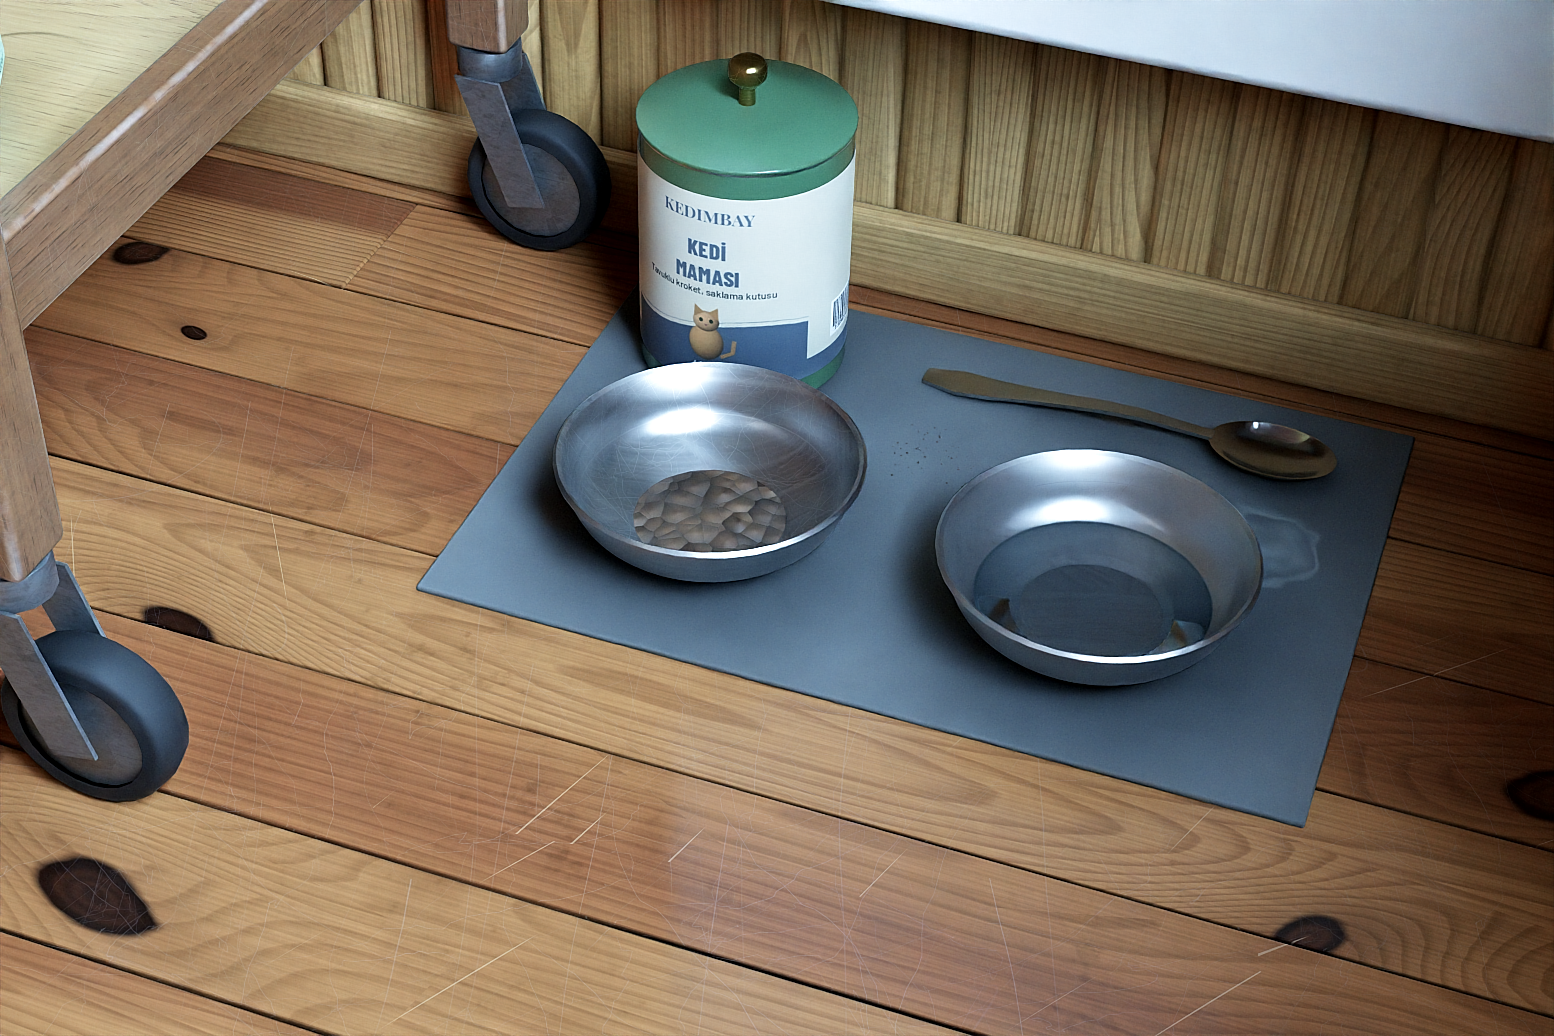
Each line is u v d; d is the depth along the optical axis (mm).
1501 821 1020
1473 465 1196
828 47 1235
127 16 1063
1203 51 1059
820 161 1139
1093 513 1130
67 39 1047
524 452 1185
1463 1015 943
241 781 1023
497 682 1070
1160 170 1214
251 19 1014
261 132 1374
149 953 953
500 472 1173
